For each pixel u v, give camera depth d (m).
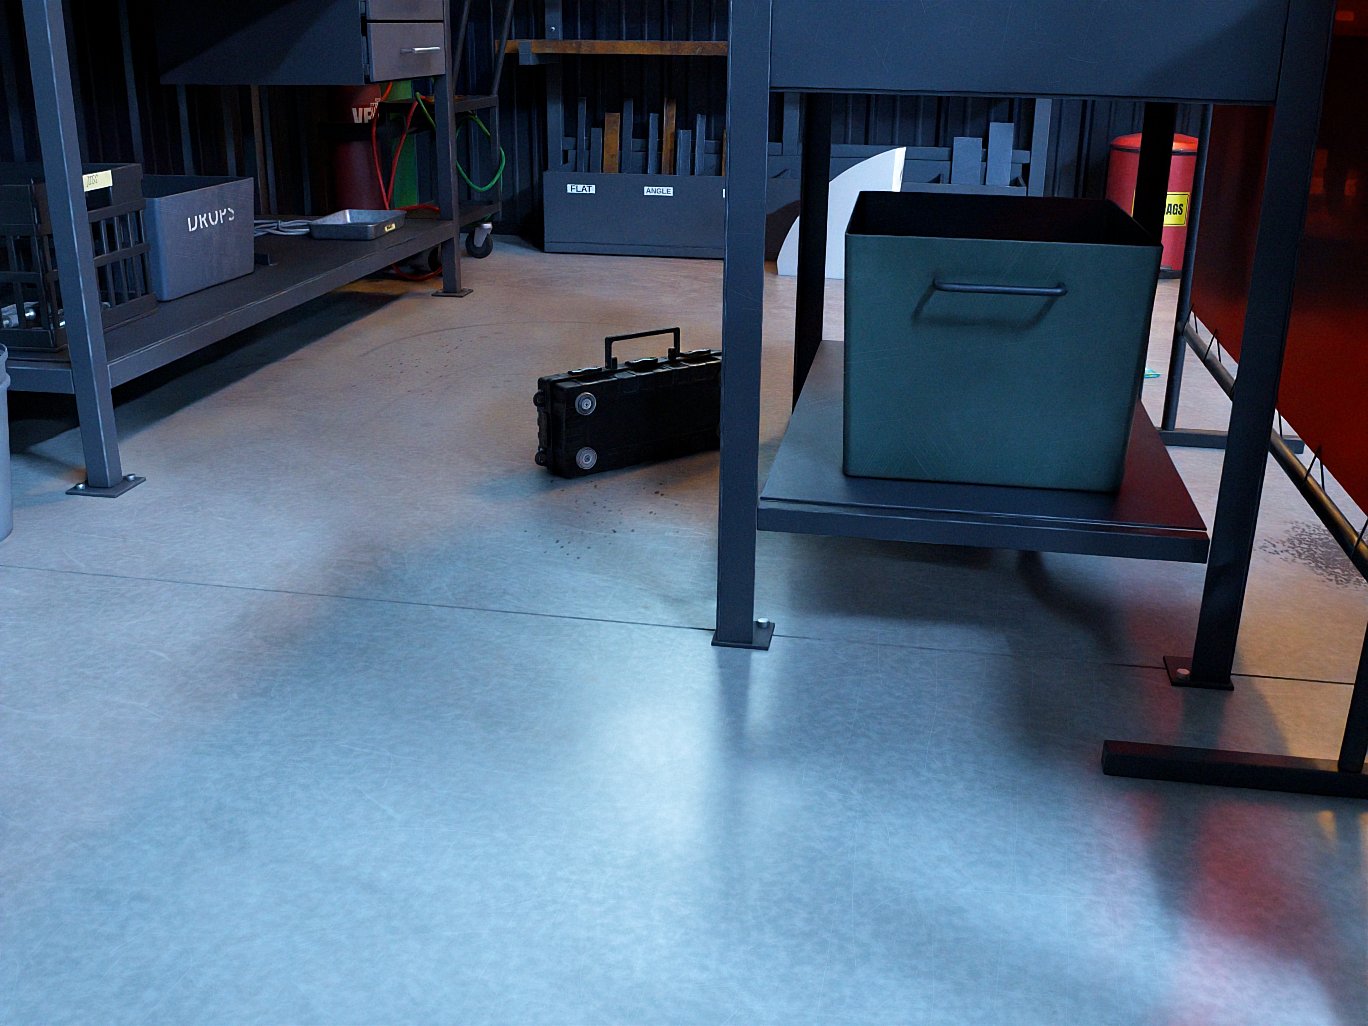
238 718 1.443
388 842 1.229
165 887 1.158
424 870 1.189
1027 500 1.580
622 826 1.259
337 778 1.332
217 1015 1.009
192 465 2.258
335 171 3.867
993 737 1.421
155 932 1.100
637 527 2.000
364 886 1.166
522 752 1.384
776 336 3.216
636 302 3.587
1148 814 1.282
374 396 2.678
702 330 3.270
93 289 2.041
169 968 1.058
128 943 1.086
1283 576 1.843
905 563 1.877
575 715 1.459
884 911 1.140
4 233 2.093
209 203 2.623
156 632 1.643
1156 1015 1.018
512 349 3.066
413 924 1.117
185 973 1.053
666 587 1.791
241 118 3.598
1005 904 1.149
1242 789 1.324
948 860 1.211
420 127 4.054
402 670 1.555
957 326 1.557
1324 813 1.283
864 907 1.145
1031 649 1.622
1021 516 1.534
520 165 4.624
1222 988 1.046
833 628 1.674
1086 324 1.531
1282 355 1.391
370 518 2.026
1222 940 1.102
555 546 1.926
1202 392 2.772
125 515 2.028
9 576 1.802
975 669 1.571
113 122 3.163
